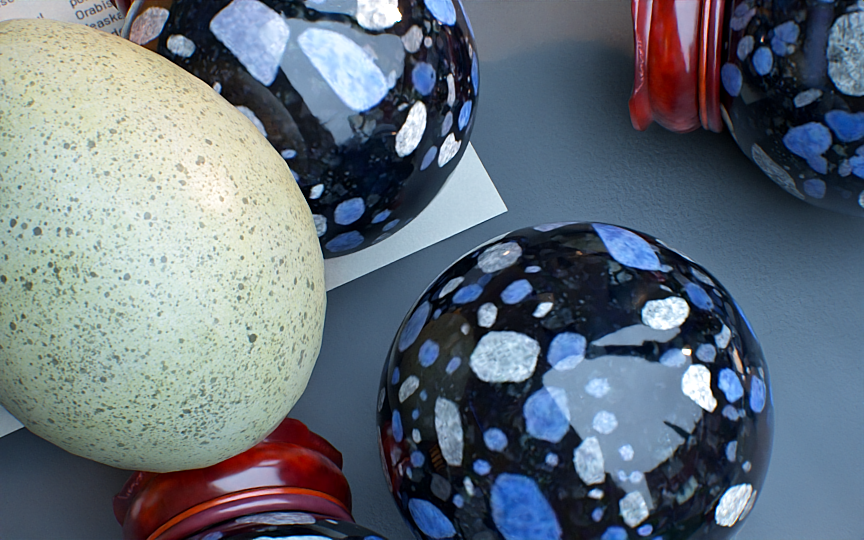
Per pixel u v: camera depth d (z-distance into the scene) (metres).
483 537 0.319
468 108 0.364
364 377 0.390
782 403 0.394
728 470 0.319
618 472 0.311
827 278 0.404
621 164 0.409
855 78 0.356
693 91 0.380
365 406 0.388
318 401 0.388
